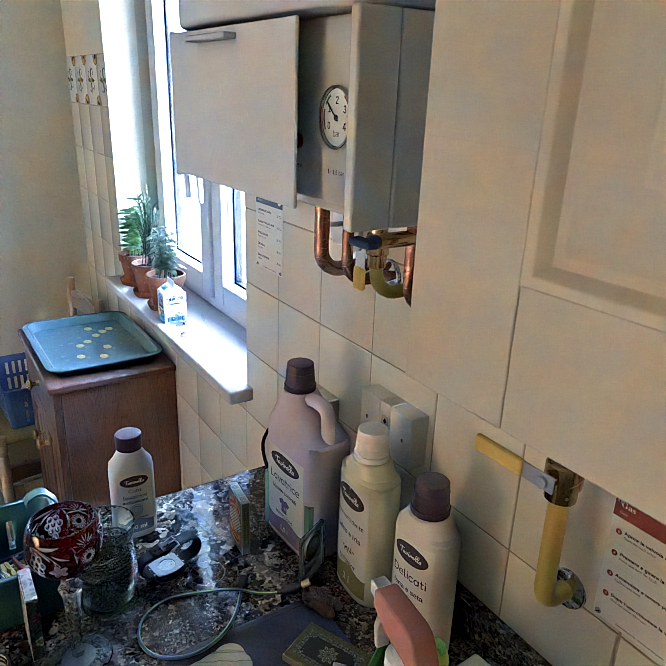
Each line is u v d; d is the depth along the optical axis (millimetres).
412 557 776
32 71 2272
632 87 223
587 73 240
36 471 2725
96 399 1721
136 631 841
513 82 259
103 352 1857
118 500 981
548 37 243
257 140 613
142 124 2033
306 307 1116
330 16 531
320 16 557
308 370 941
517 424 287
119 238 2111
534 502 737
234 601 895
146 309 1838
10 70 2237
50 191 2421
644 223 226
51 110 2340
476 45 272
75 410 1699
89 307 2350
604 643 685
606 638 682
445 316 316
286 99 555
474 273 295
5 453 2152
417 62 497
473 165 285
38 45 2258
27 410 2262
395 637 567
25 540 707
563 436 267
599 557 672
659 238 224
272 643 828
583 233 250
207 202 1738
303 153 599
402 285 822
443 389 326
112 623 853
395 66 488
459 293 305
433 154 305
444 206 304
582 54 239
